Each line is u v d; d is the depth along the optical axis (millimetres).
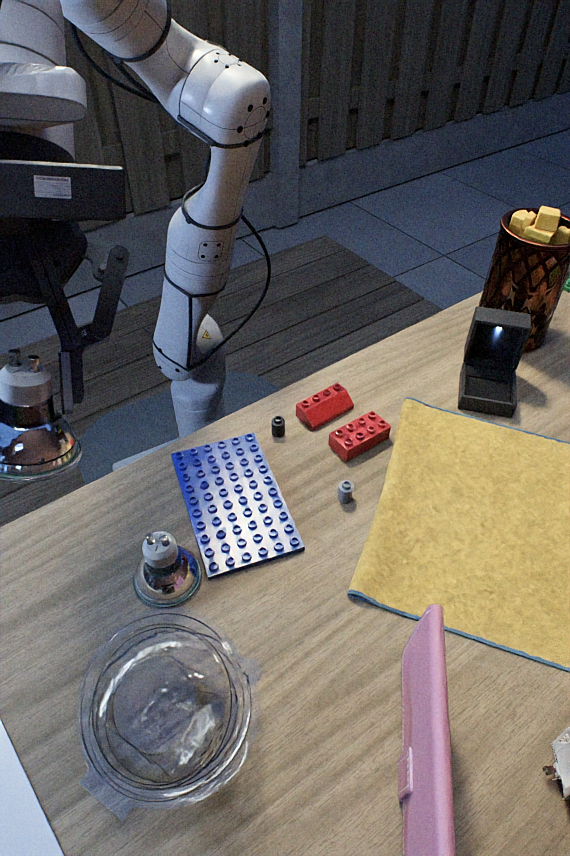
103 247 366
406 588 537
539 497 611
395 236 2484
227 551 556
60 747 442
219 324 2016
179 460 636
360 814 414
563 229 684
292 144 2282
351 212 2633
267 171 2386
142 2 448
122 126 1873
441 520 590
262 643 502
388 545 563
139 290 2179
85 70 1711
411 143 2717
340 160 2521
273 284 2193
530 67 2880
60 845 398
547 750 443
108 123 1878
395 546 565
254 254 2367
